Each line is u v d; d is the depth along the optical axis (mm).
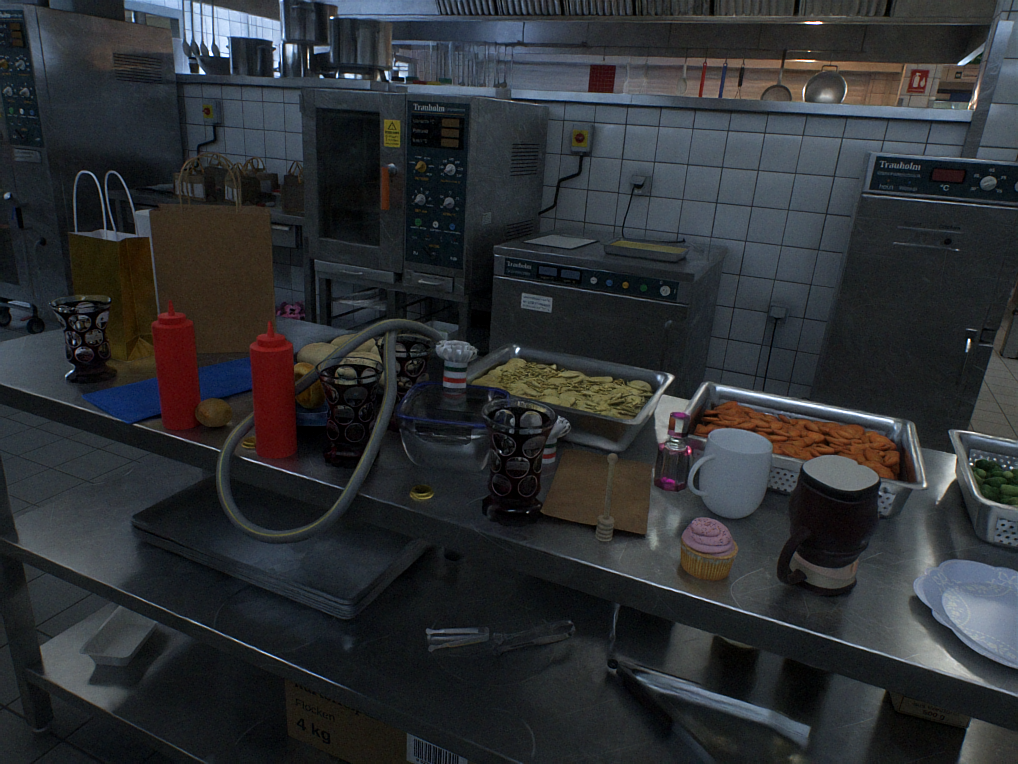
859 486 717
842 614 736
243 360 1350
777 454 946
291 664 1112
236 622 1193
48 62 3483
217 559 1290
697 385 3202
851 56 5513
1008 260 2109
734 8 4394
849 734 1049
